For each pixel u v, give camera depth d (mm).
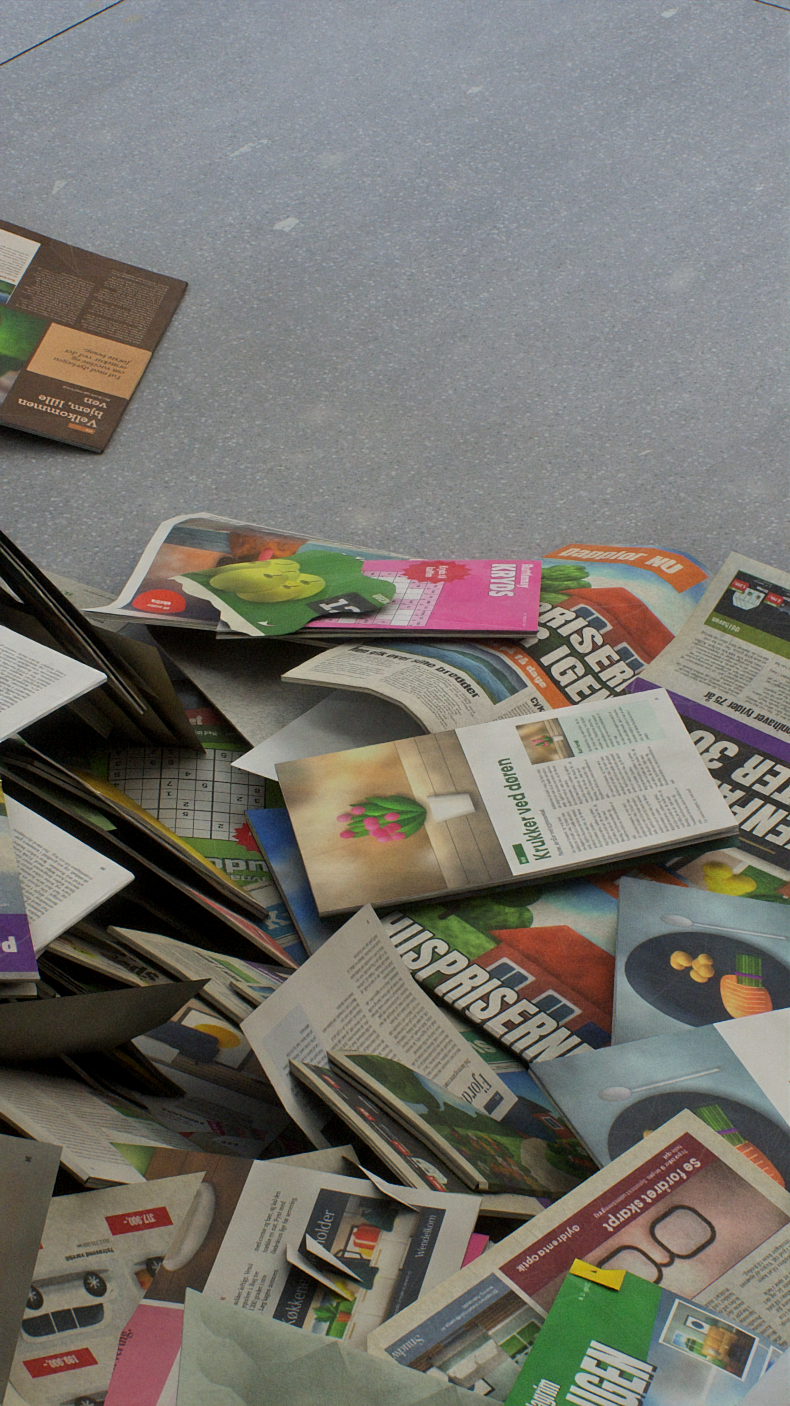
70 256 3289
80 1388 1740
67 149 3534
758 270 3314
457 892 2354
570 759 2479
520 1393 1629
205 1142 2070
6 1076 1920
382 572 2788
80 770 2598
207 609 2792
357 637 2756
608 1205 1824
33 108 3609
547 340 3215
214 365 3188
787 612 2594
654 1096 2119
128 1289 1803
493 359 3189
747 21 3748
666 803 2408
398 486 3020
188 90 3637
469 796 2451
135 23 3767
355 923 2121
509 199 3435
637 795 2424
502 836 2401
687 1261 1808
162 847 2487
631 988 2222
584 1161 2148
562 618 2715
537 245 3360
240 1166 1885
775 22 3745
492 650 2654
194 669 2732
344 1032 2053
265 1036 1976
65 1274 1786
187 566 2834
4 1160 1605
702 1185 1850
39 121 3585
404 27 3749
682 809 2397
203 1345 1615
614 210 3413
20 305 3210
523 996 2286
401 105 3602
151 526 2976
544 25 3748
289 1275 1818
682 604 2797
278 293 3293
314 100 3614
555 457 3054
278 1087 1965
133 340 3207
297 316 3258
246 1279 1815
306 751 2597
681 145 3521
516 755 2492
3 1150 1604
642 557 2840
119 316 3232
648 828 2381
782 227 3381
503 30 3740
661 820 2388
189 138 3550
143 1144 1914
